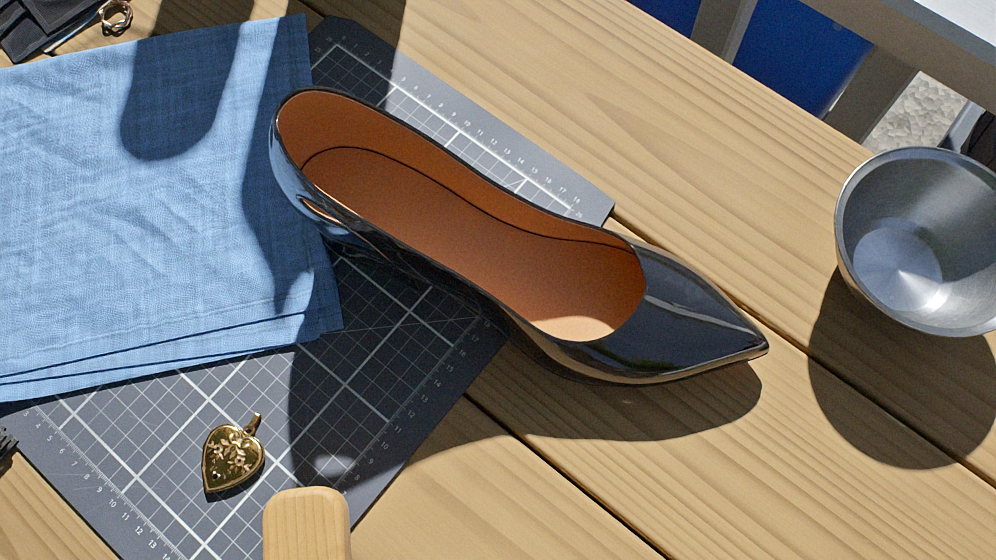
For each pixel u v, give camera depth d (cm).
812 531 34.0
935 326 35.4
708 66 43.1
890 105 47.5
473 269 36.2
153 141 41.5
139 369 36.9
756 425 35.8
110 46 43.3
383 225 35.0
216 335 37.4
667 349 34.0
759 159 40.9
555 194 40.1
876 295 37.5
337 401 36.4
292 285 38.1
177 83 42.9
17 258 39.2
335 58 43.6
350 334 37.6
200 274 38.4
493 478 35.2
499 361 37.2
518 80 43.0
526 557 33.9
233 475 34.8
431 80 42.9
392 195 35.5
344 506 32.1
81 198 40.4
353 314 38.0
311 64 43.5
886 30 40.3
